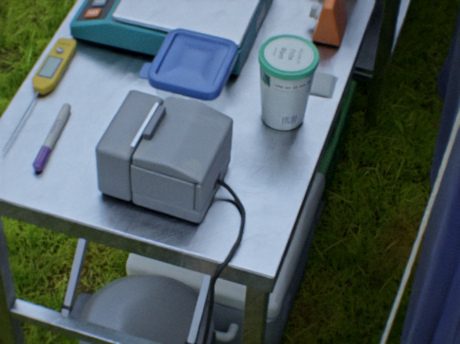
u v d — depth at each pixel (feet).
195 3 5.895
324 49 6.041
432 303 5.390
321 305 8.205
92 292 8.329
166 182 5.044
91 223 5.180
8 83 9.672
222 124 5.181
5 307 6.037
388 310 8.277
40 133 5.544
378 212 8.958
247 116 5.679
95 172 5.389
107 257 8.551
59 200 5.263
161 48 5.485
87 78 5.817
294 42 5.445
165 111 5.161
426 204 8.992
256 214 5.257
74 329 5.996
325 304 8.240
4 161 5.412
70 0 10.535
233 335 7.347
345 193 9.053
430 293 5.340
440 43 10.346
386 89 9.831
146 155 5.002
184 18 5.811
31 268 8.325
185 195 5.063
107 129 5.131
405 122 9.479
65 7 10.380
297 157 5.507
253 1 5.926
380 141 9.352
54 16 10.259
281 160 5.489
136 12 5.829
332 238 8.764
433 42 10.348
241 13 5.856
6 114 5.623
